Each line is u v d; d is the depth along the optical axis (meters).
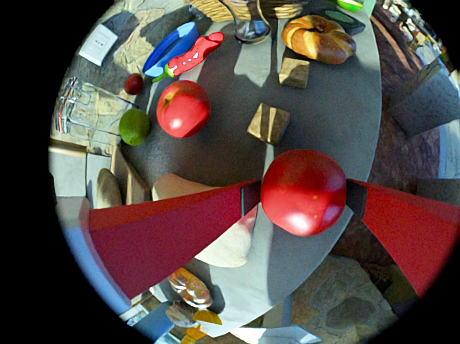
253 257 0.110
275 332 0.141
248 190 0.074
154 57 0.196
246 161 0.123
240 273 0.110
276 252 0.107
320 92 0.117
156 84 0.183
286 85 0.123
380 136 0.848
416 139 0.711
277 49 0.134
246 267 0.110
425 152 0.650
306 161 0.067
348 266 0.627
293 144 0.117
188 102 0.088
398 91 0.670
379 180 0.812
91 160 0.134
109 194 0.105
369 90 0.105
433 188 0.401
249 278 0.107
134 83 0.162
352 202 0.060
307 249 0.102
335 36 0.086
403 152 0.761
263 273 0.106
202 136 0.137
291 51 0.129
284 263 0.104
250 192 0.076
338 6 0.127
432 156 0.596
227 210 0.054
